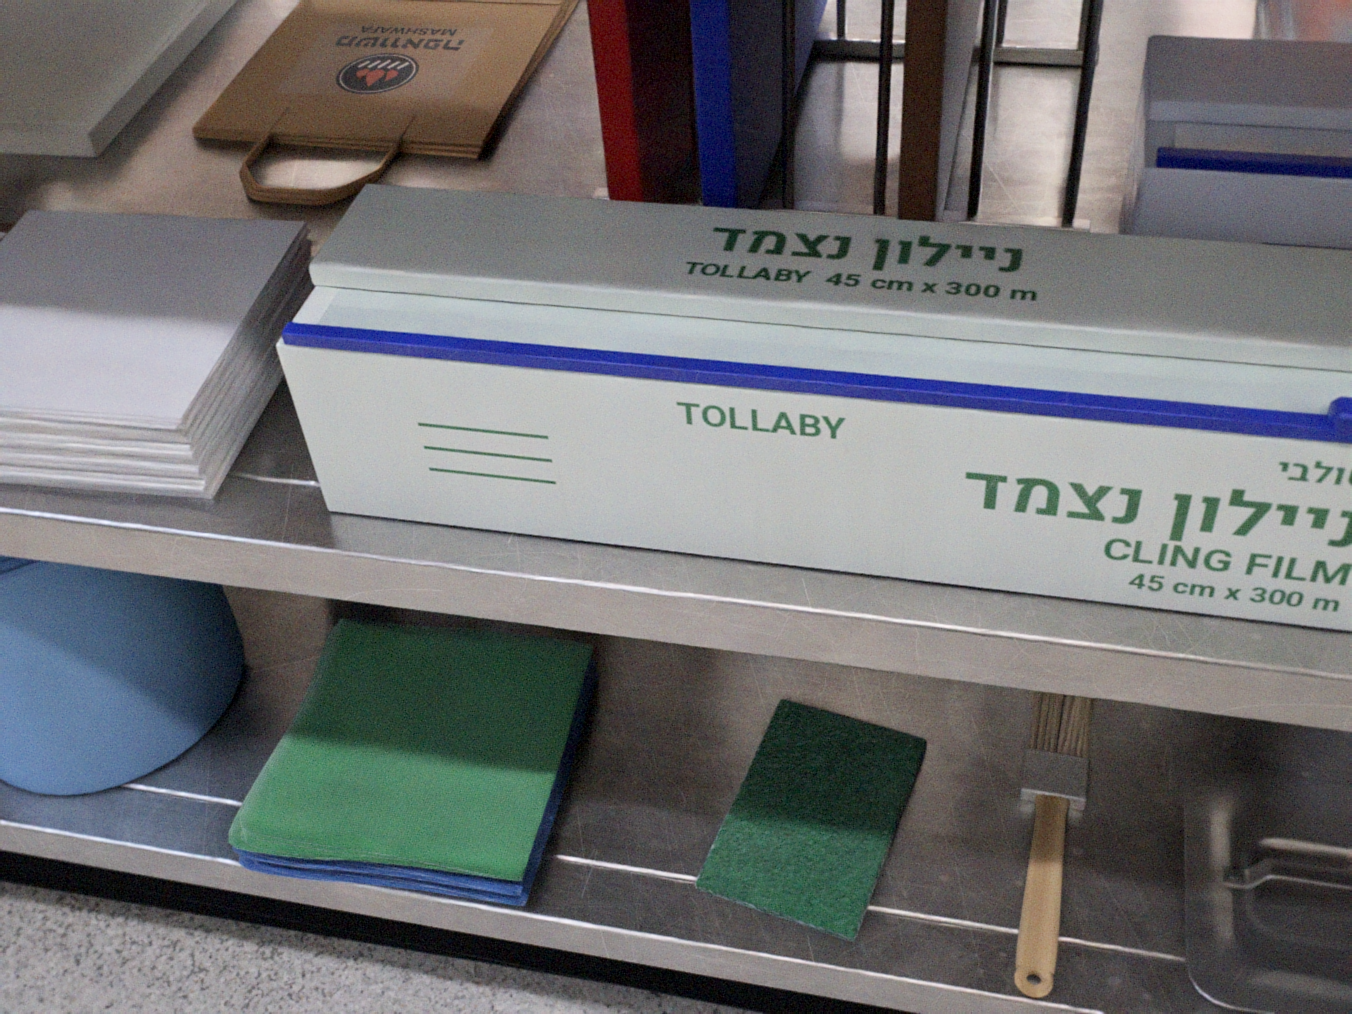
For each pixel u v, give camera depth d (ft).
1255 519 1.892
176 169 3.103
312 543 2.254
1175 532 1.937
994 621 2.049
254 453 2.417
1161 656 1.991
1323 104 2.278
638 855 2.961
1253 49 2.417
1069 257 2.032
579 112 3.162
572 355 1.974
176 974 3.571
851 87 3.161
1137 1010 2.656
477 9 3.487
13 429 2.308
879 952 2.773
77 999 3.540
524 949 3.495
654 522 2.148
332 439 2.182
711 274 2.060
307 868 2.979
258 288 2.458
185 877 3.097
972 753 3.086
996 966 2.736
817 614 2.089
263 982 3.540
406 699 3.171
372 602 2.301
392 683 3.204
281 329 2.539
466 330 2.070
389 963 3.554
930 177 2.453
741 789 3.025
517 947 3.500
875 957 2.766
